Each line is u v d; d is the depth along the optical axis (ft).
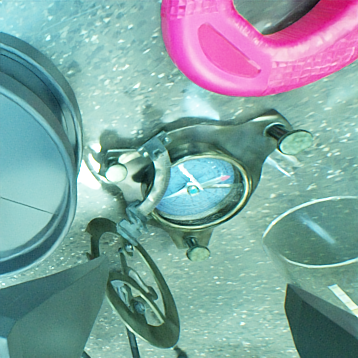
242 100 0.601
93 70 0.608
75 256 0.862
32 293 0.333
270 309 0.849
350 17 0.460
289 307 0.384
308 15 0.511
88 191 0.748
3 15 0.583
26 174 0.541
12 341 0.269
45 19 0.576
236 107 0.608
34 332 0.302
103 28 0.571
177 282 0.852
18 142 0.512
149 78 0.602
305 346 0.348
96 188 0.740
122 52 0.586
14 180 0.551
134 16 0.556
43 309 0.313
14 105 0.481
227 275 0.814
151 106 0.627
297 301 0.359
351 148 0.621
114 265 0.856
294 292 0.368
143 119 0.642
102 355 1.067
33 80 0.600
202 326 0.921
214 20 0.475
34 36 0.593
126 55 0.587
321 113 0.596
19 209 0.583
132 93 0.619
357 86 0.569
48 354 0.330
